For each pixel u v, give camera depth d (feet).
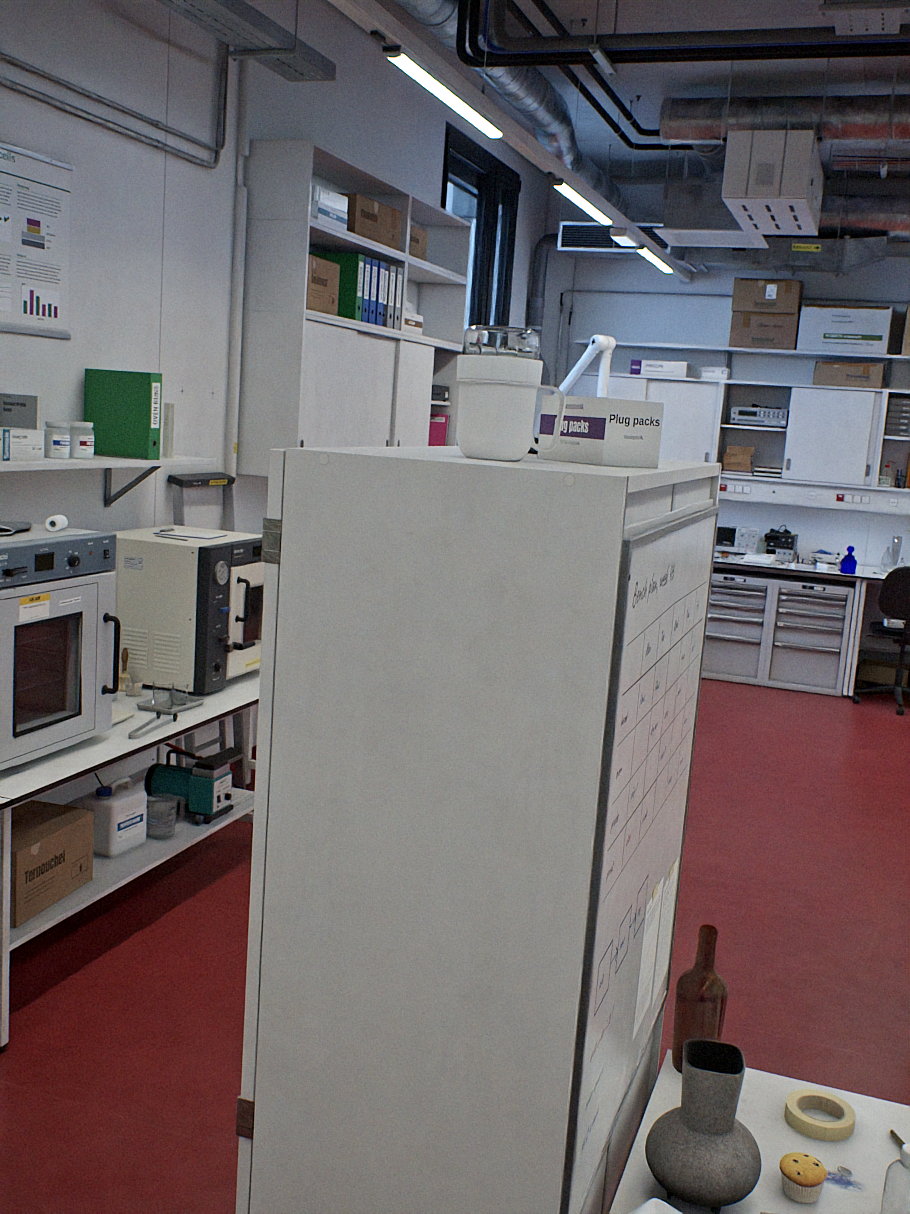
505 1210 4.689
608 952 4.922
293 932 4.849
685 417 31.112
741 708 27.015
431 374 22.936
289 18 18.472
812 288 30.618
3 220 13.168
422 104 23.730
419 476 4.418
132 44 14.936
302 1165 4.979
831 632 28.864
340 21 20.060
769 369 31.218
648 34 15.189
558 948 4.473
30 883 12.031
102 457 14.519
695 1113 5.595
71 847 12.684
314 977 4.843
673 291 31.775
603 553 4.225
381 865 4.677
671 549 5.220
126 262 15.348
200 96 16.465
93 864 13.603
